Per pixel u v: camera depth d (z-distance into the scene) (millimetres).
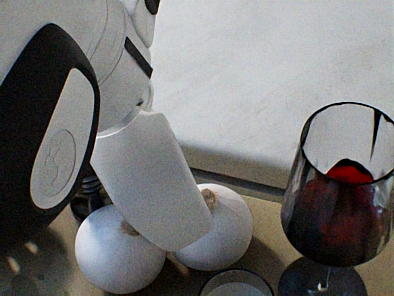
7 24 391
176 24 1116
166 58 1082
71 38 427
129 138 551
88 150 438
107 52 477
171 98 1043
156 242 561
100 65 477
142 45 520
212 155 1007
